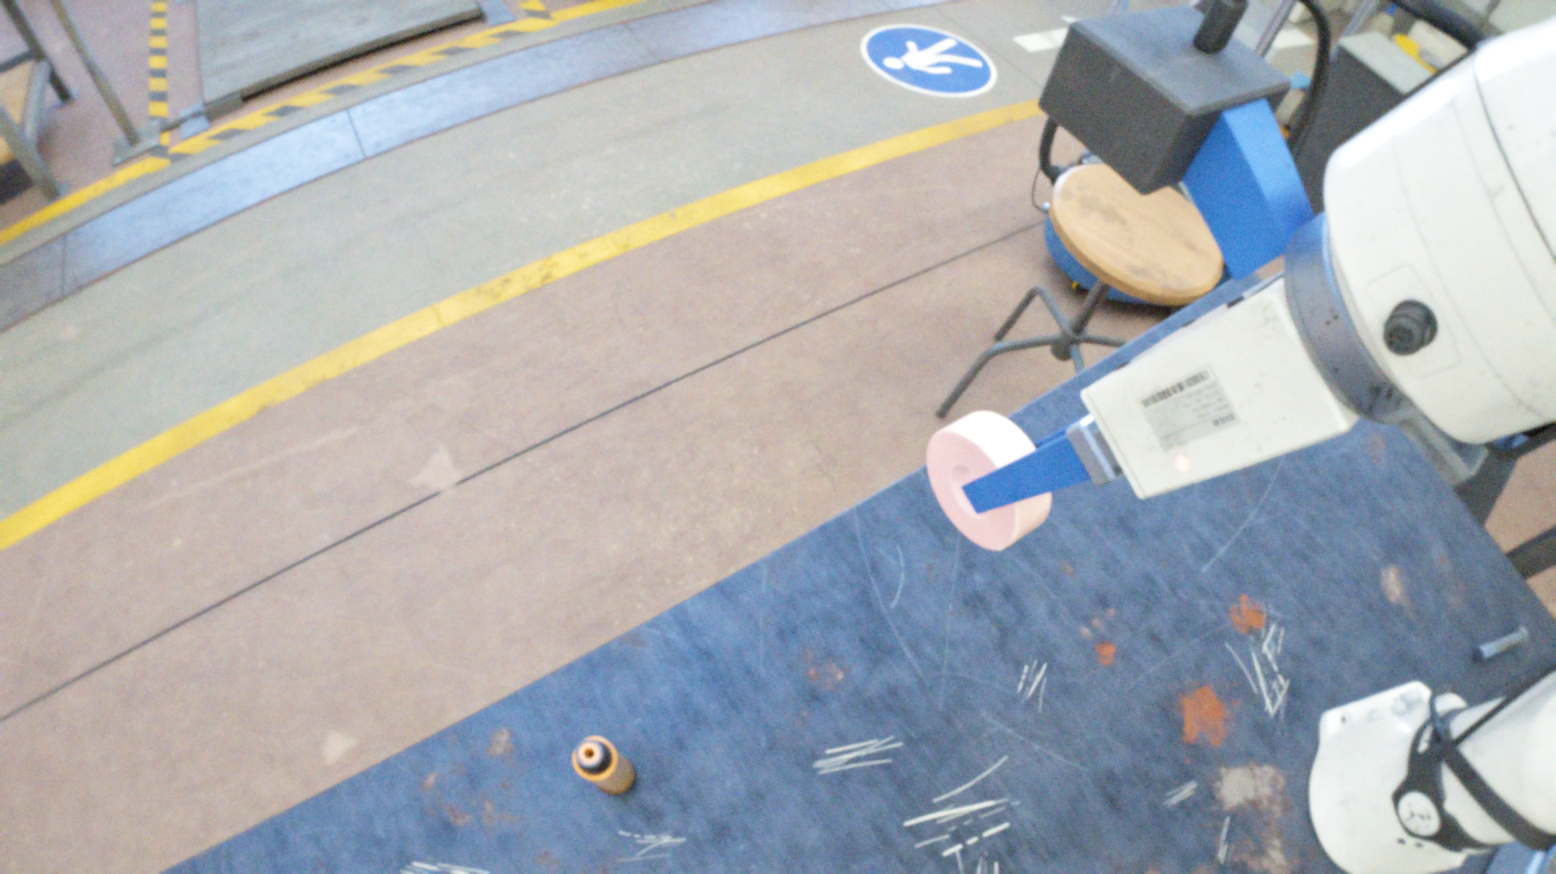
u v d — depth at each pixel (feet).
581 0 8.099
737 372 5.472
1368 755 1.678
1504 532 5.603
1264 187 0.594
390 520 4.567
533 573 4.521
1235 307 0.614
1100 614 2.050
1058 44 8.787
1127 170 0.637
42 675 3.604
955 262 6.330
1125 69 0.585
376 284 5.545
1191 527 2.235
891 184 6.776
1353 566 2.227
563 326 5.518
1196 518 2.255
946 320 5.968
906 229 6.473
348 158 6.293
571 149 6.584
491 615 4.348
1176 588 2.118
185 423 4.701
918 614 1.998
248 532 4.371
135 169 6.035
